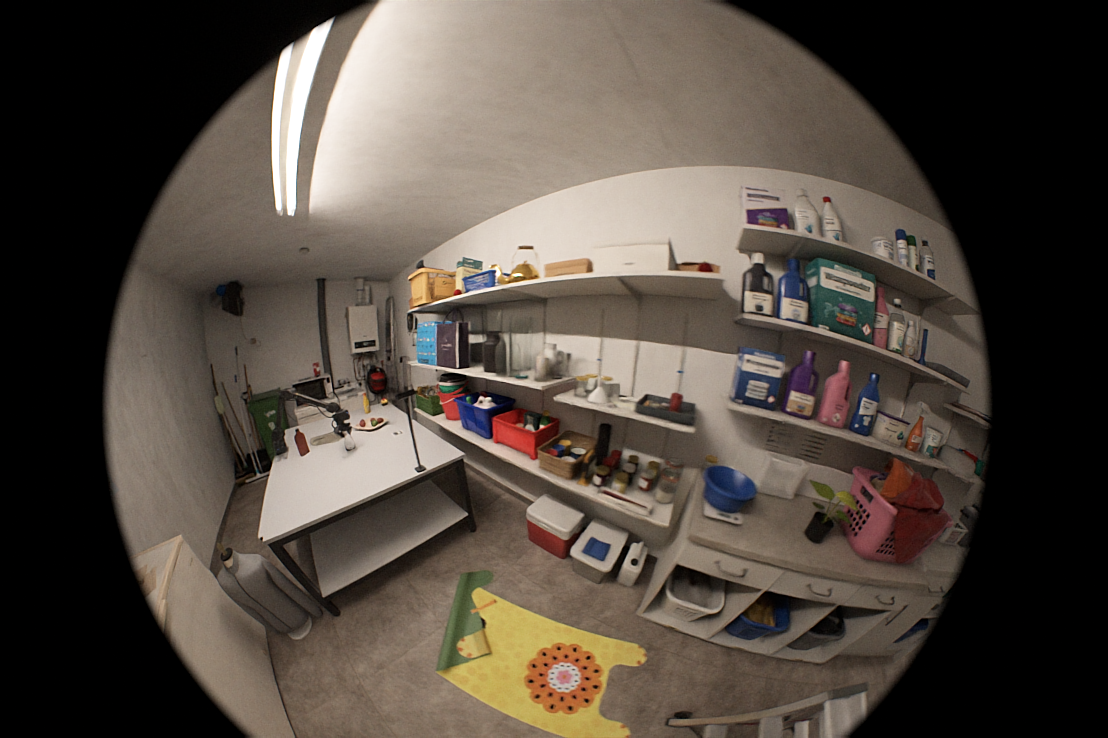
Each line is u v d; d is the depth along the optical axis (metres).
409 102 0.300
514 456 1.414
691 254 0.833
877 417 0.370
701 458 1.059
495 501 2.048
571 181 0.978
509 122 0.514
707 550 0.652
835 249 0.320
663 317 1.013
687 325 0.944
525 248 1.092
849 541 0.363
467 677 0.643
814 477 0.671
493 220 1.449
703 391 0.986
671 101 0.307
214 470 0.857
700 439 1.044
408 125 0.416
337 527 1.170
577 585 1.253
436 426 2.802
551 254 1.269
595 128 0.539
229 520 0.837
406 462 1.274
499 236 1.459
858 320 0.341
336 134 0.295
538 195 1.150
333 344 2.525
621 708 0.498
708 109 0.281
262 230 0.577
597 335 1.253
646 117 0.422
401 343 2.981
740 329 0.804
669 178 0.734
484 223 1.508
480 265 1.545
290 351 1.990
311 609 0.621
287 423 1.939
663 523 0.867
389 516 1.409
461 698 0.530
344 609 0.788
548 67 0.244
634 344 1.142
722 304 0.824
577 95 0.366
